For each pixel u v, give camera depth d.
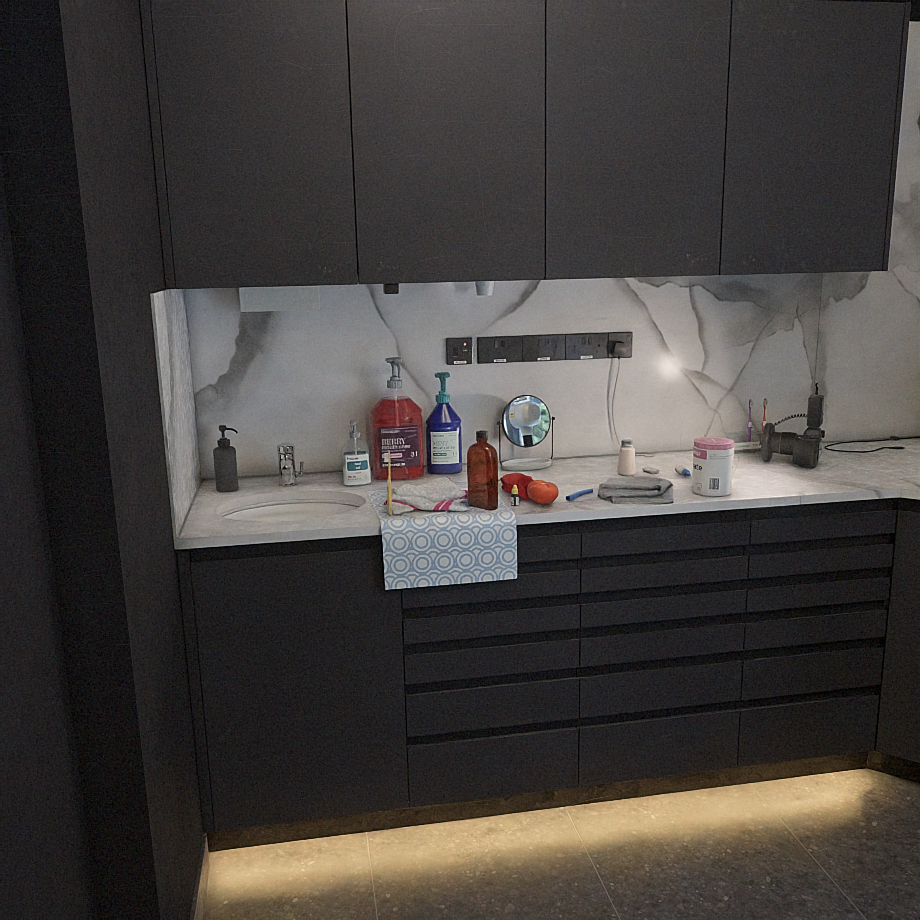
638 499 2.503
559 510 2.437
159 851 1.827
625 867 2.454
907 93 2.971
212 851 2.550
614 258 2.561
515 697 2.545
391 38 2.329
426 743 2.563
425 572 2.372
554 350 2.942
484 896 2.354
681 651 2.607
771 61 2.516
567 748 2.611
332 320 2.804
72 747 1.658
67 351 1.528
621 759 2.652
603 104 2.461
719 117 2.525
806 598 2.642
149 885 1.773
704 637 2.610
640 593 2.578
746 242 2.620
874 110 2.600
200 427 2.804
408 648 2.488
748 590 2.602
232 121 2.305
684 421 3.088
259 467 2.864
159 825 1.843
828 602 2.659
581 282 2.917
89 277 1.509
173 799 2.029
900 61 2.583
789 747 2.748
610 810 2.704
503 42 2.379
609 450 3.063
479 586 2.450
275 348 2.792
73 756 1.661
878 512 2.621
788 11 2.494
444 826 2.644
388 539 2.338
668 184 2.541
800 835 2.573
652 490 2.523
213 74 2.273
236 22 2.257
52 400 1.541
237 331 2.760
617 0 2.407
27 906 1.363
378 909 2.315
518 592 2.475
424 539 2.354
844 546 2.663
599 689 2.587
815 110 2.569
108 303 1.648
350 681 2.445
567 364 2.969
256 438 2.842
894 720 2.754
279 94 2.311
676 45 2.460
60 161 1.462
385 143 2.383
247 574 2.328
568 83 2.432
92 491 1.587
